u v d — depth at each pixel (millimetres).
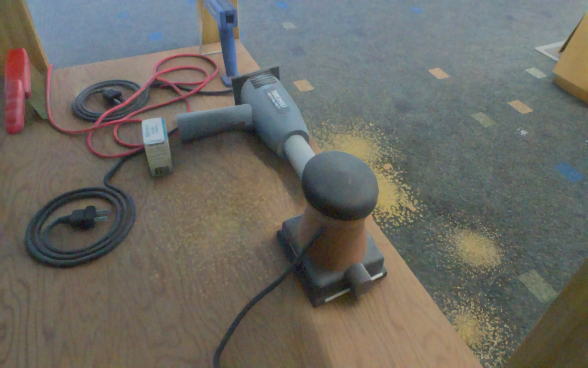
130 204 562
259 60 1314
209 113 649
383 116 1118
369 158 987
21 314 448
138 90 757
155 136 583
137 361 418
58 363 413
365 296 483
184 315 456
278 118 612
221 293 478
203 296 474
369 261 478
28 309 453
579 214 884
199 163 638
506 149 1037
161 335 438
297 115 625
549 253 804
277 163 646
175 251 517
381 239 546
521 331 683
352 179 428
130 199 569
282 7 1637
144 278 487
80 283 479
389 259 523
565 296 224
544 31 1587
